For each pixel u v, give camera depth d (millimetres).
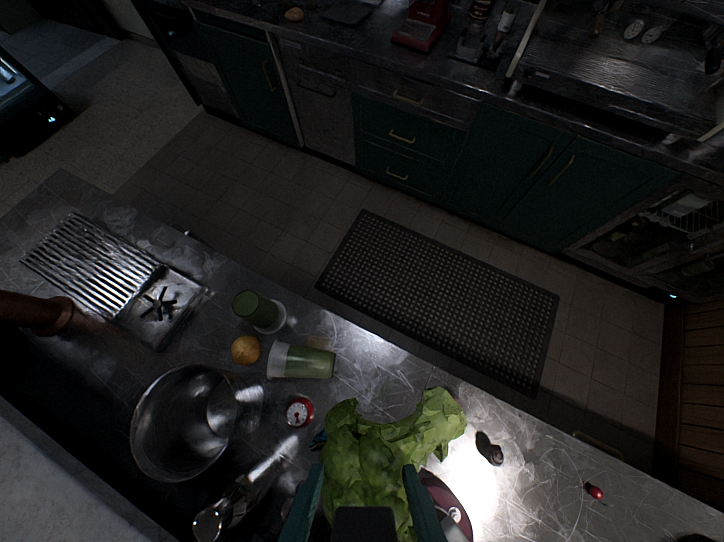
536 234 1579
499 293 1652
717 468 1089
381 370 642
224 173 2003
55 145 2107
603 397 1434
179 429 511
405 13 1259
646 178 1030
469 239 1806
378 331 1564
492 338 1546
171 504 535
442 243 1789
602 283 1693
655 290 1534
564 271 1722
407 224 1845
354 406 297
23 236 772
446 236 1812
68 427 585
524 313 1605
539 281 1694
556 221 1425
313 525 526
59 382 621
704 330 1372
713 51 719
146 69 2490
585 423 1385
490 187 1446
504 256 1759
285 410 606
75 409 599
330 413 283
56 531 365
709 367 1278
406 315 1602
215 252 758
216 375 578
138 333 664
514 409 611
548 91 956
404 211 1886
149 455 427
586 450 580
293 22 1220
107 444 574
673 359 1444
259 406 570
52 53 2589
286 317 689
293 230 1818
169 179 1978
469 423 600
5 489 382
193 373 510
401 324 1573
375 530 117
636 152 967
